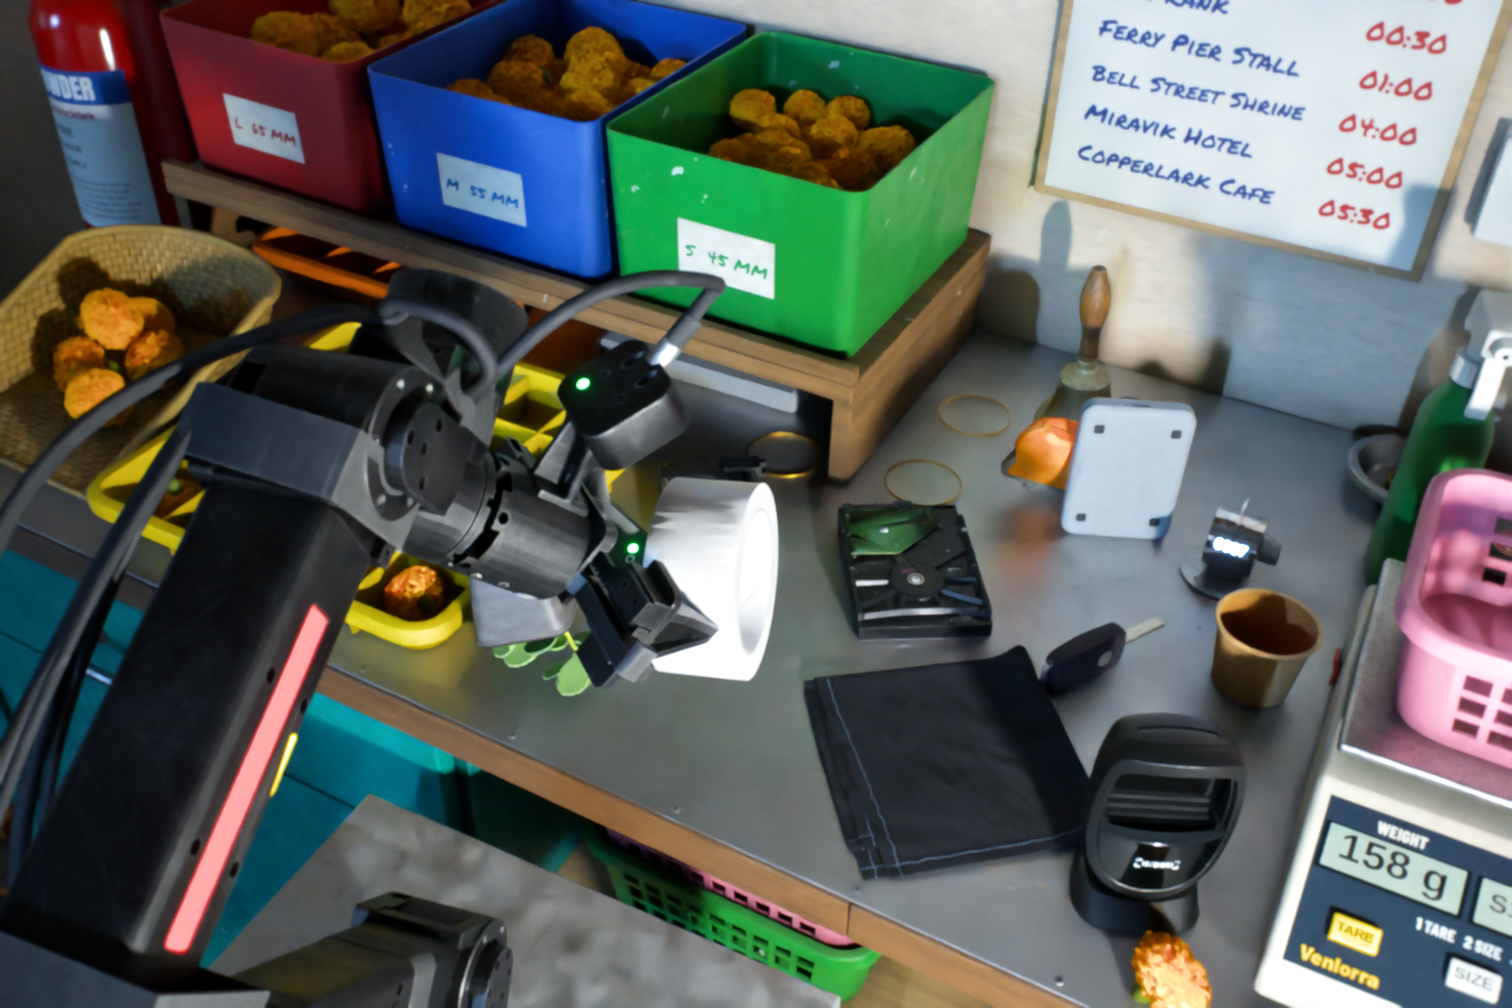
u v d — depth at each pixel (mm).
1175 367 1350
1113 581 1116
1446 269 1183
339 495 499
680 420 631
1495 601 935
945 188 1234
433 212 1296
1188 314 1315
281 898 901
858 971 1111
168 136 1730
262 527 498
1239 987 827
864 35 1322
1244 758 971
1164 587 1112
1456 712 814
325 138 1308
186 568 493
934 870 888
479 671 1016
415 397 545
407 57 1286
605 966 868
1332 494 1217
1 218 2161
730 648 729
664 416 624
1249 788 949
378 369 524
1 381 1277
